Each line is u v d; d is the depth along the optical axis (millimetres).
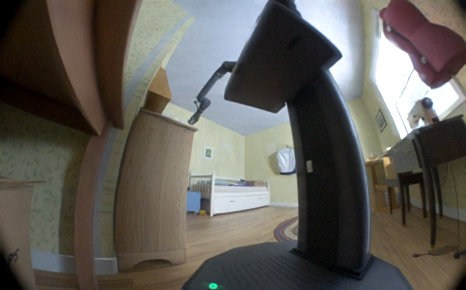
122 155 503
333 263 211
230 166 3882
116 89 233
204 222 1505
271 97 547
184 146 776
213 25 1248
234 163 4042
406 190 690
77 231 176
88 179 264
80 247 160
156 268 416
